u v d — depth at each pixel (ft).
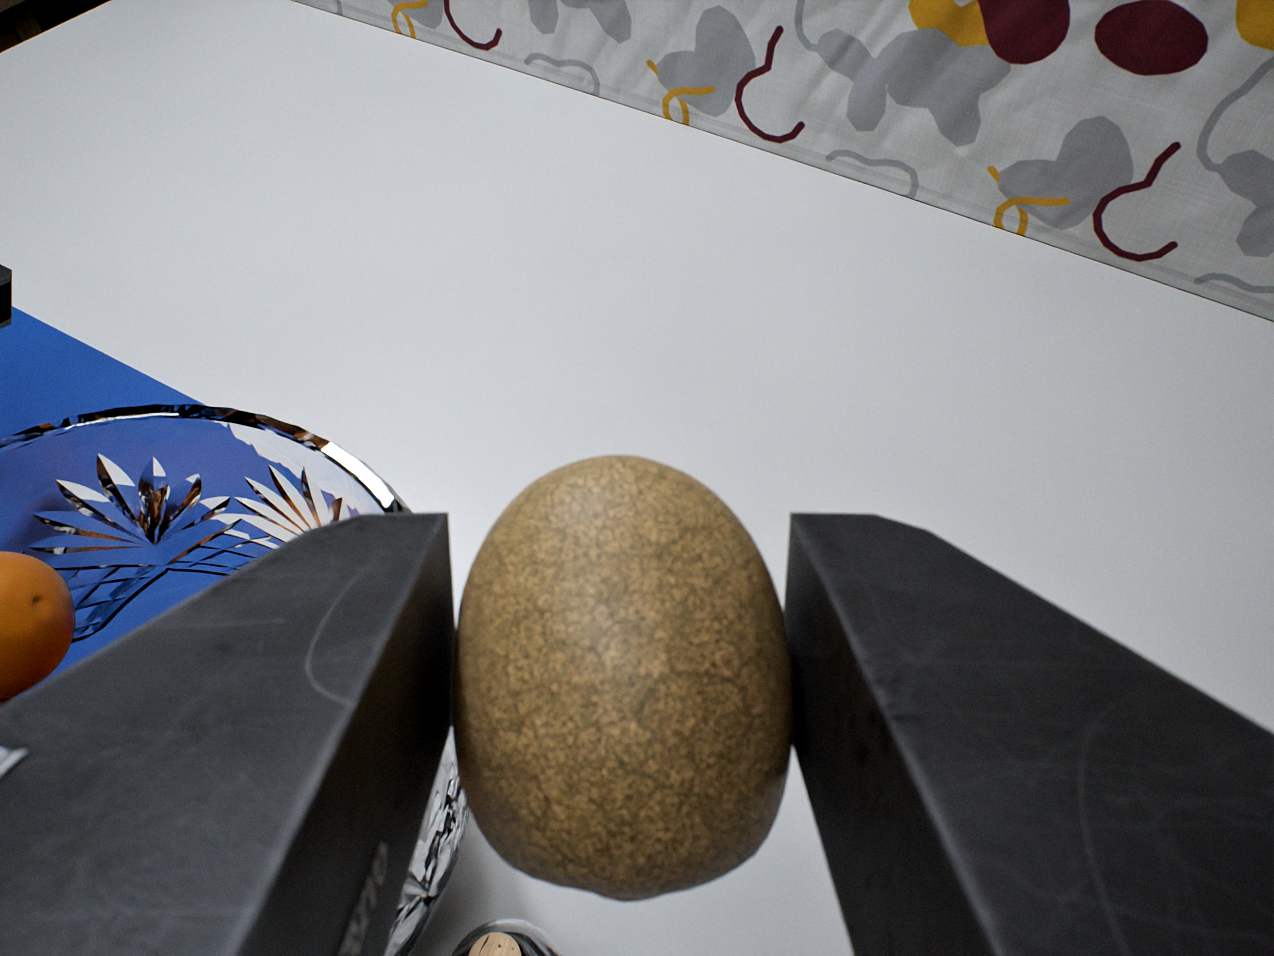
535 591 0.289
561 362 1.816
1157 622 1.491
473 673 0.304
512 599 0.293
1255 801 0.197
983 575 0.304
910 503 1.628
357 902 0.228
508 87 2.488
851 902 0.258
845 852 0.265
